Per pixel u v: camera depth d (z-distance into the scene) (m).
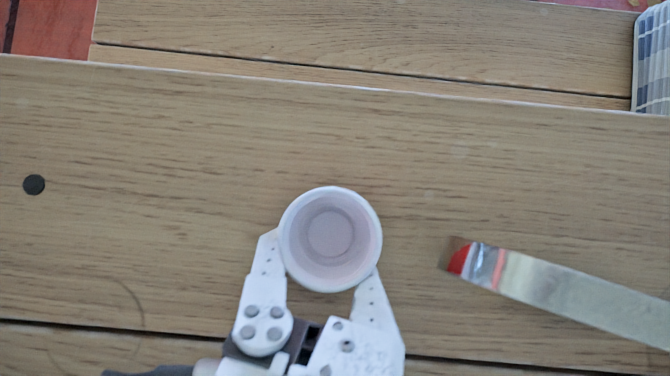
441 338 0.233
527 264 0.158
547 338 0.234
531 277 0.156
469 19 0.576
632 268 0.238
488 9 0.578
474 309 0.235
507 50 0.573
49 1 1.035
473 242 0.176
